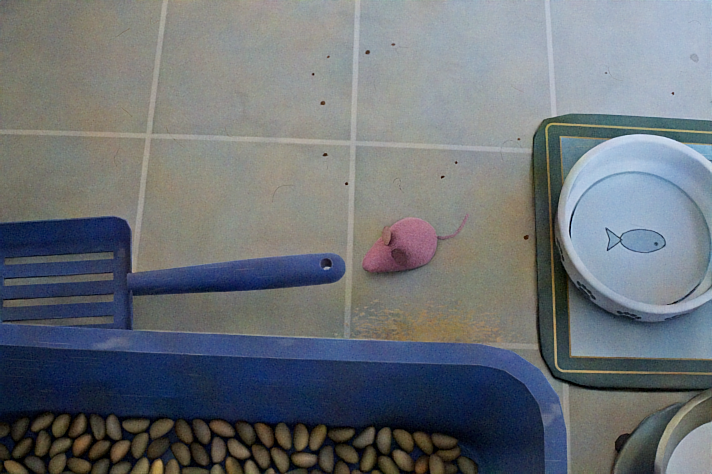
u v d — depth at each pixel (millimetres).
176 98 868
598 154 808
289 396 731
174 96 868
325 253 781
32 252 813
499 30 902
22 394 741
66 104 862
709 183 814
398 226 809
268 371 702
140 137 854
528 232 835
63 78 871
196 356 688
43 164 842
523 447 705
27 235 805
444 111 871
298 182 844
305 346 691
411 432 770
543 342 798
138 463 745
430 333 803
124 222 797
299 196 840
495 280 820
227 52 885
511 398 704
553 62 892
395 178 848
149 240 822
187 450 750
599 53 898
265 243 824
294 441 757
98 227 805
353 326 803
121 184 838
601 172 834
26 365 705
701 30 911
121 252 815
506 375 691
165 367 701
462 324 805
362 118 866
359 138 860
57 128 854
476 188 847
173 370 704
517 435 713
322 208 836
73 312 796
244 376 709
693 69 896
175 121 860
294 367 697
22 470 740
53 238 812
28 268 808
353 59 886
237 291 809
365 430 760
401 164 853
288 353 689
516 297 815
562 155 855
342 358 689
